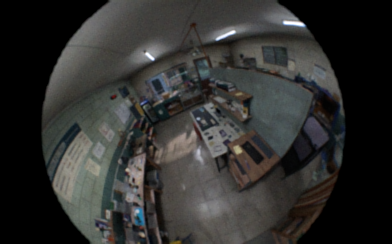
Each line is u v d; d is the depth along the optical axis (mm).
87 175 517
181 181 1774
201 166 1911
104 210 439
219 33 1462
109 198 699
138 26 381
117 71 1345
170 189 1684
